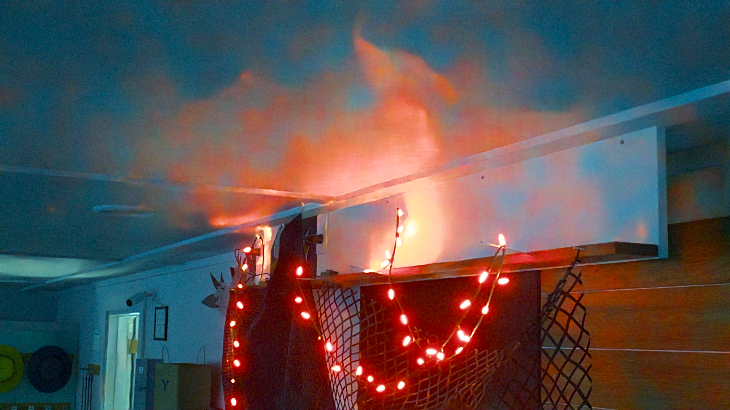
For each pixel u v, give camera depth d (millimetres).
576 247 1539
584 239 1691
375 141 1805
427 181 2139
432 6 1073
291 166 2084
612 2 1049
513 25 1132
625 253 1494
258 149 1905
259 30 1170
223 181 2303
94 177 2226
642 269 1897
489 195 1971
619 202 1618
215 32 1181
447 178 2094
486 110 1547
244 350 2752
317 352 2402
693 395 1753
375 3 1068
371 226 2442
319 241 2686
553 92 1428
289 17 1120
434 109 1547
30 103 1565
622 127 1571
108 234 3565
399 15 1105
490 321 2366
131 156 2008
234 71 1352
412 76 1358
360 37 1188
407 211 2278
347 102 1514
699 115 1479
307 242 2801
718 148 1746
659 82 1362
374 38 1191
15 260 4927
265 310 2649
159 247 4041
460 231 2060
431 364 2600
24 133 1800
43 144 1900
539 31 1151
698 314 1758
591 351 2013
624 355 1923
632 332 1908
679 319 1799
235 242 3762
